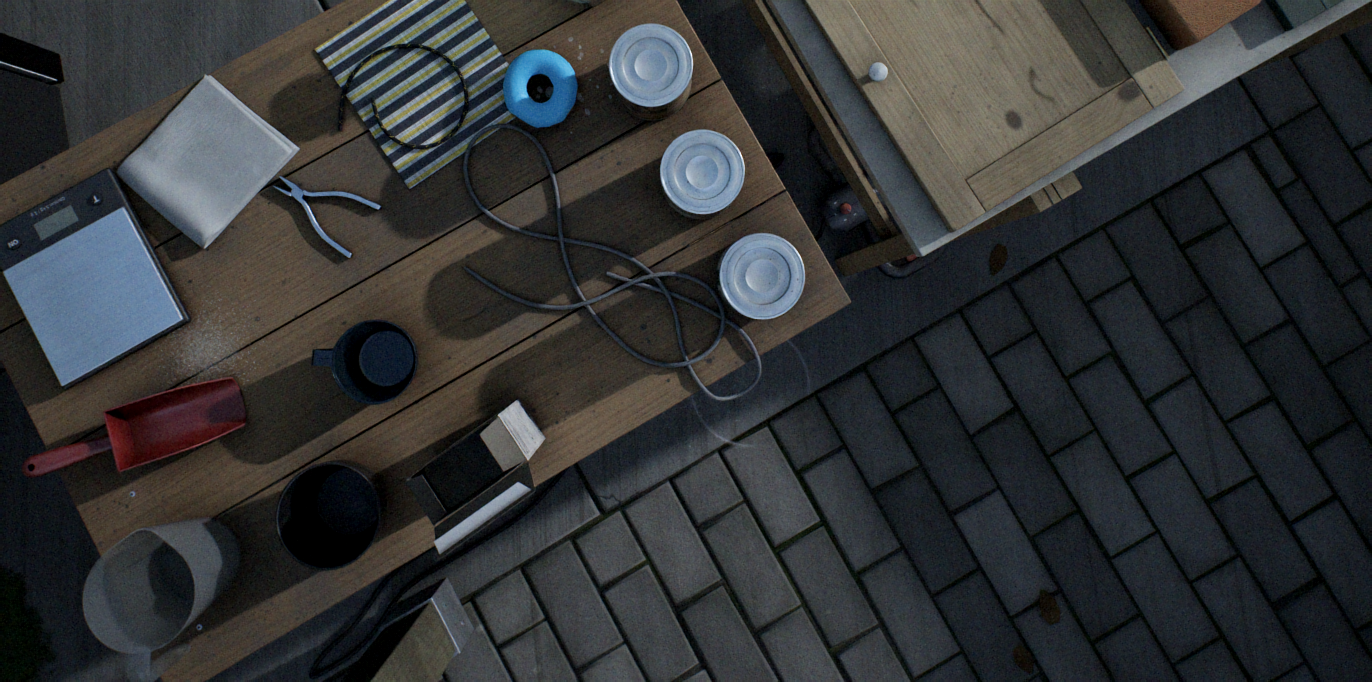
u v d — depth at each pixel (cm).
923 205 147.7
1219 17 144.1
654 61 131.6
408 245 140.6
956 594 217.9
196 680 135.6
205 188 140.8
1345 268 224.0
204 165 141.1
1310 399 221.7
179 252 140.6
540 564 218.5
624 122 142.2
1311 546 219.0
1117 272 223.9
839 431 221.3
